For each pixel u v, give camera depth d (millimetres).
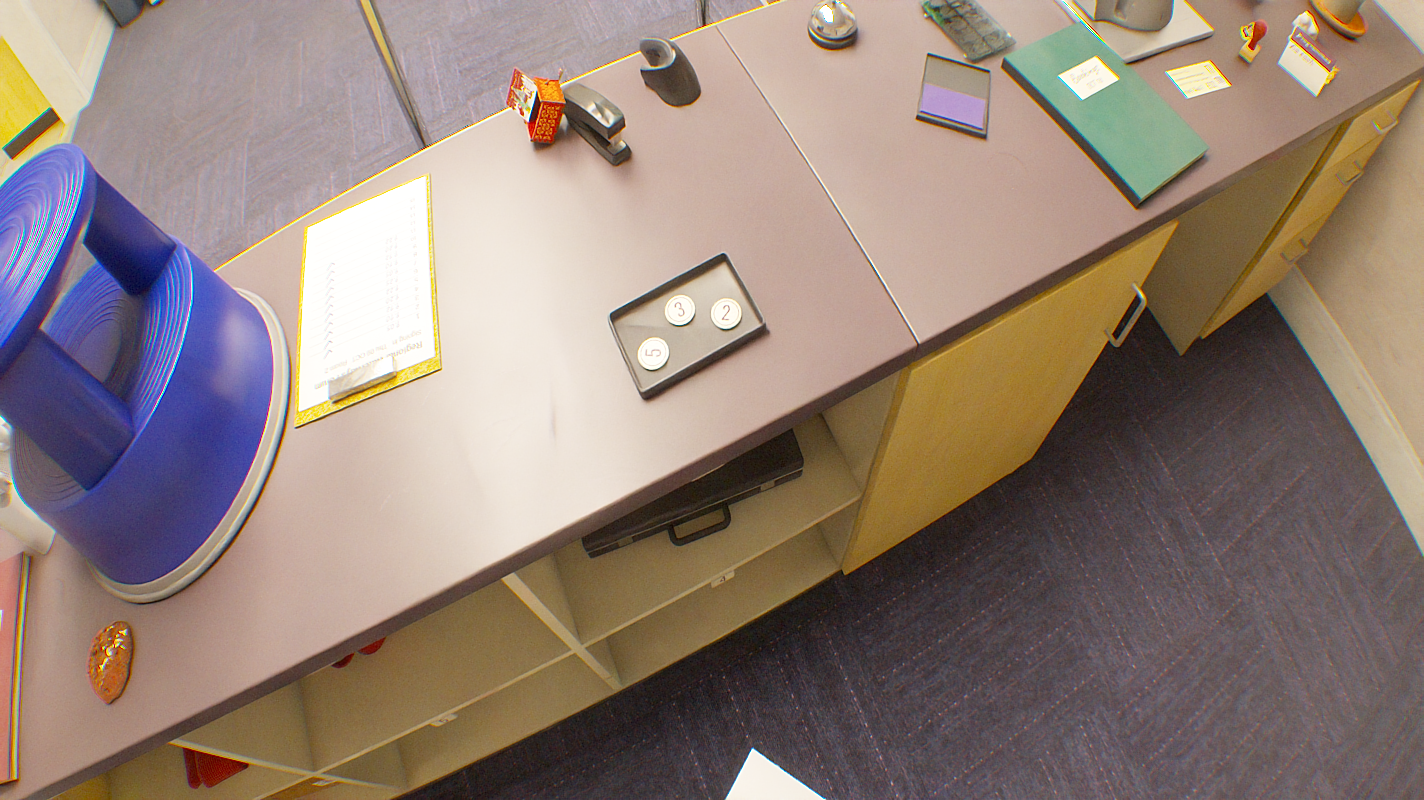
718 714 1496
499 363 832
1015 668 1488
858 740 1453
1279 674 1398
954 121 951
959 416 1069
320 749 1040
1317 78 983
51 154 568
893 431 972
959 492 1458
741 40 1063
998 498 1663
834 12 1014
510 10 2646
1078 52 1005
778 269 865
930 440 1086
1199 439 1686
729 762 1451
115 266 658
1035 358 1047
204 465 701
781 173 933
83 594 724
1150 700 1421
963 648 1519
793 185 923
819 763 1438
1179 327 1766
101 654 672
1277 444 1658
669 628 1485
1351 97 1003
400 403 817
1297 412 1694
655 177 943
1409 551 1473
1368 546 1499
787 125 973
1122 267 946
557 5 2629
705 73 1032
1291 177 1244
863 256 867
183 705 663
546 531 739
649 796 1428
